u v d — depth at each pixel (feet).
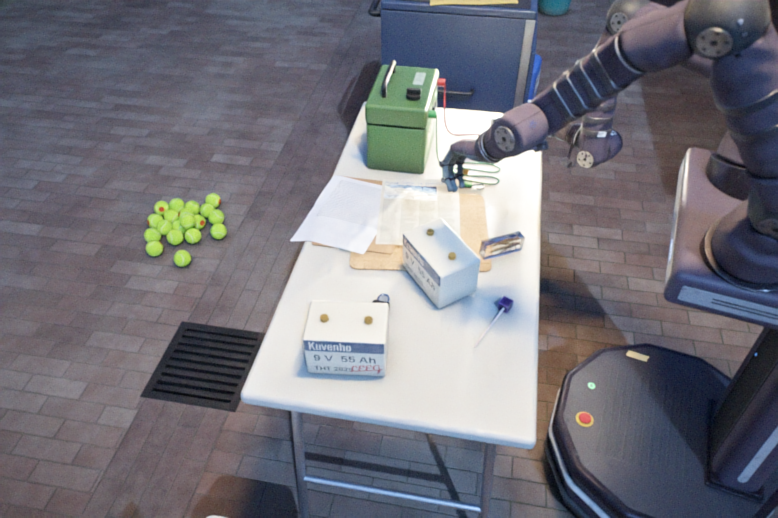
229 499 6.184
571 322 7.783
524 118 3.543
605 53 3.128
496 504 6.129
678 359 6.338
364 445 6.592
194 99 11.744
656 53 2.870
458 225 5.453
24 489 6.281
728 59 2.698
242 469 6.409
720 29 2.611
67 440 6.664
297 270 5.093
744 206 3.637
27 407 6.960
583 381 6.153
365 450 6.551
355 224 5.455
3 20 14.280
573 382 6.145
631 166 10.128
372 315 4.249
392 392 4.246
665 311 7.904
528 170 6.056
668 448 5.630
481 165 6.121
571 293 8.134
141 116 11.320
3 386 7.163
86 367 7.342
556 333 7.658
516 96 7.797
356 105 11.548
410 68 6.076
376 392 4.246
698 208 4.206
